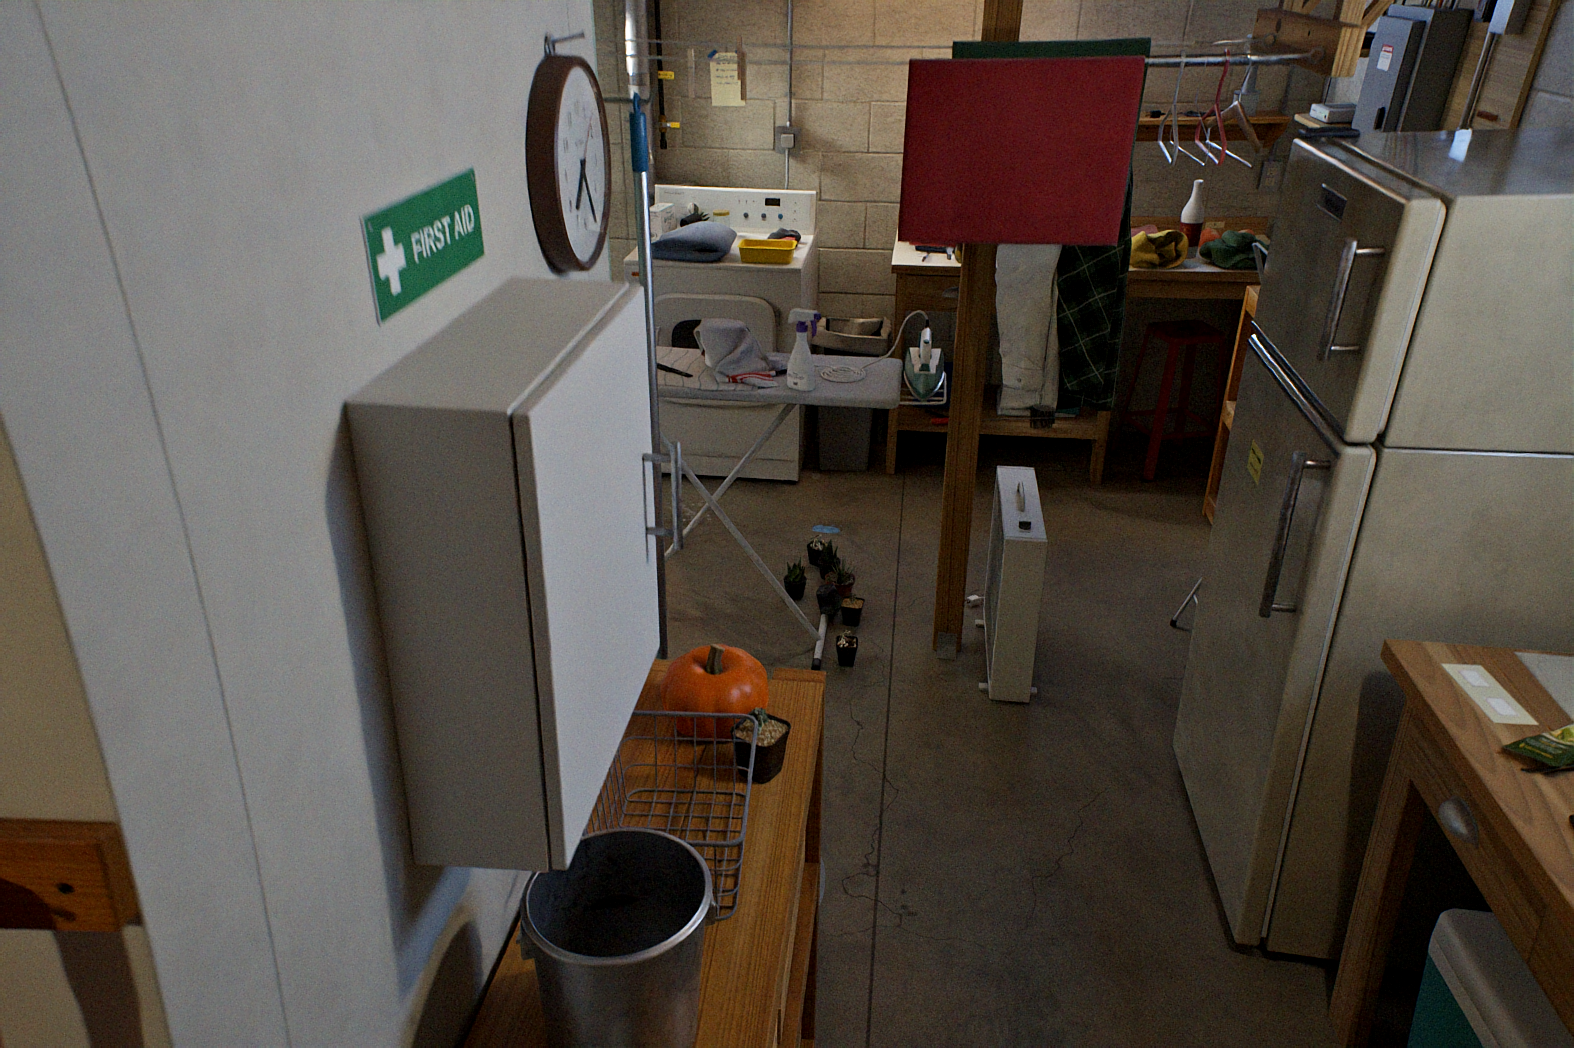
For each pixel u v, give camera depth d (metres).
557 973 1.220
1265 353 2.663
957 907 2.786
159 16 0.755
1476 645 2.290
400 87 1.069
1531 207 1.962
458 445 0.991
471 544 1.031
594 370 1.157
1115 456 5.262
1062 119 2.248
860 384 3.367
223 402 0.826
